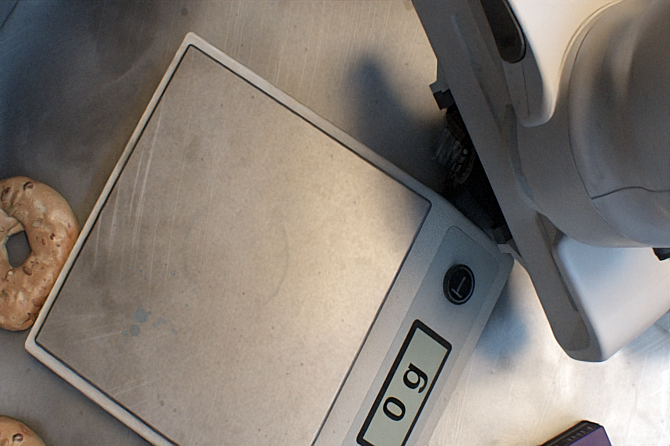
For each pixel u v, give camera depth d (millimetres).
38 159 605
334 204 541
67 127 608
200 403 524
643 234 340
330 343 530
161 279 534
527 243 476
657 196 302
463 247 558
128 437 580
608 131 322
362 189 542
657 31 289
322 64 616
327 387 526
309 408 524
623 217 337
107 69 614
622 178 324
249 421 523
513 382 588
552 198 372
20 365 586
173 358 527
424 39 619
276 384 526
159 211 539
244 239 537
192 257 536
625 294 429
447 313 557
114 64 614
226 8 620
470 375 588
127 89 612
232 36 618
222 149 545
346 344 530
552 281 468
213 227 538
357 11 621
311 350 529
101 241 536
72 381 534
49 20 618
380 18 620
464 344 565
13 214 576
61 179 603
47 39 617
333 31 619
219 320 531
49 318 530
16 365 586
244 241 537
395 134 609
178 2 621
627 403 586
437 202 551
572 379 588
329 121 561
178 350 528
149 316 531
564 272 427
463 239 558
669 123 280
